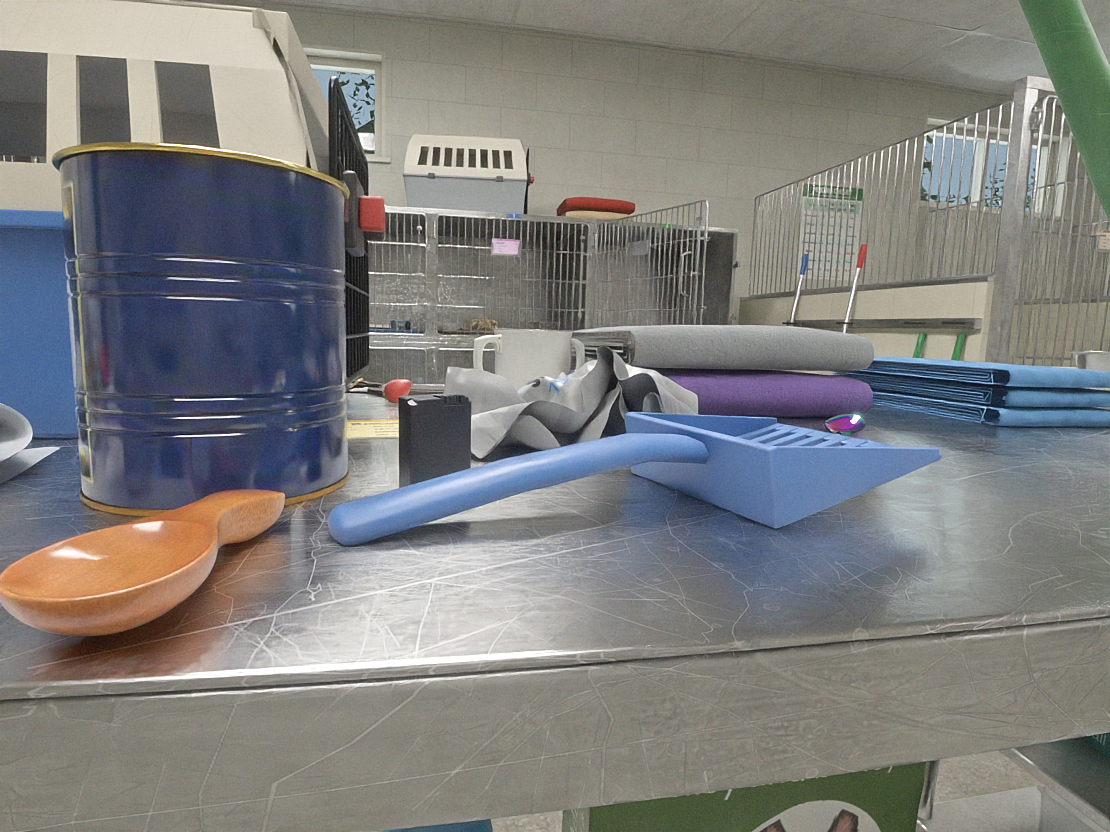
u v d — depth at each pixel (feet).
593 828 1.946
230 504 0.643
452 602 0.566
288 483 0.849
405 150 11.222
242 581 0.595
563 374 1.575
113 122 1.874
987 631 0.565
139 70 1.170
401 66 11.000
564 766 0.497
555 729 0.491
